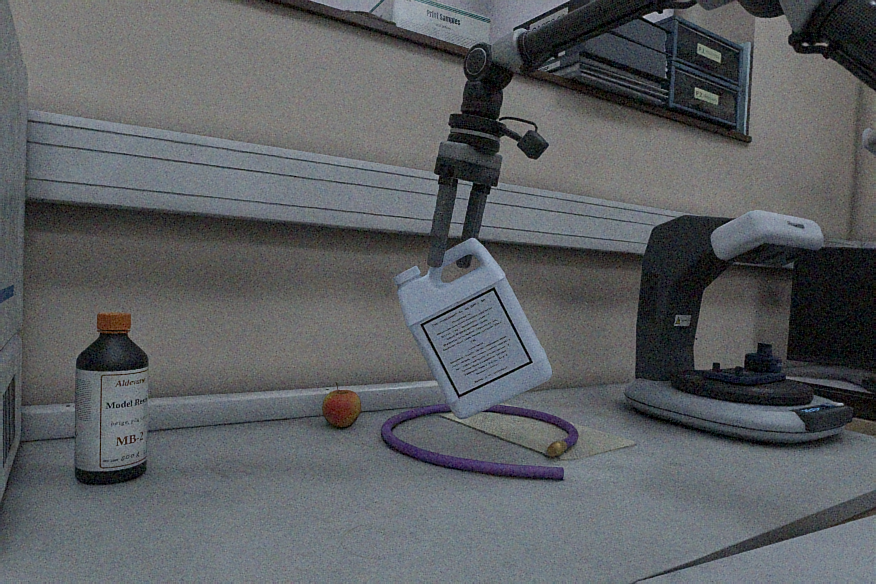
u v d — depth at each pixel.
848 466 0.820
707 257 1.071
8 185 0.554
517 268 1.239
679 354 1.180
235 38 0.905
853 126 2.021
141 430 0.649
